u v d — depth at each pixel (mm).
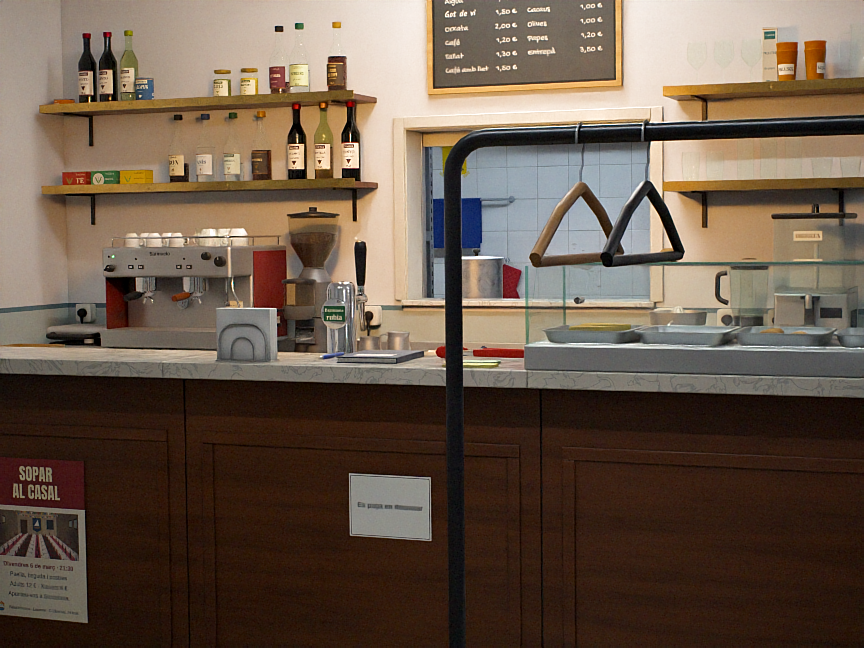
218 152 6234
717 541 3343
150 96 6177
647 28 5559
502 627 3539
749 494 3311
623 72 5601
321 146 5891
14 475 4006
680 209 5555
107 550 3922
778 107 5405
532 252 1880
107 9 6385
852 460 3221
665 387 3262
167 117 6311
